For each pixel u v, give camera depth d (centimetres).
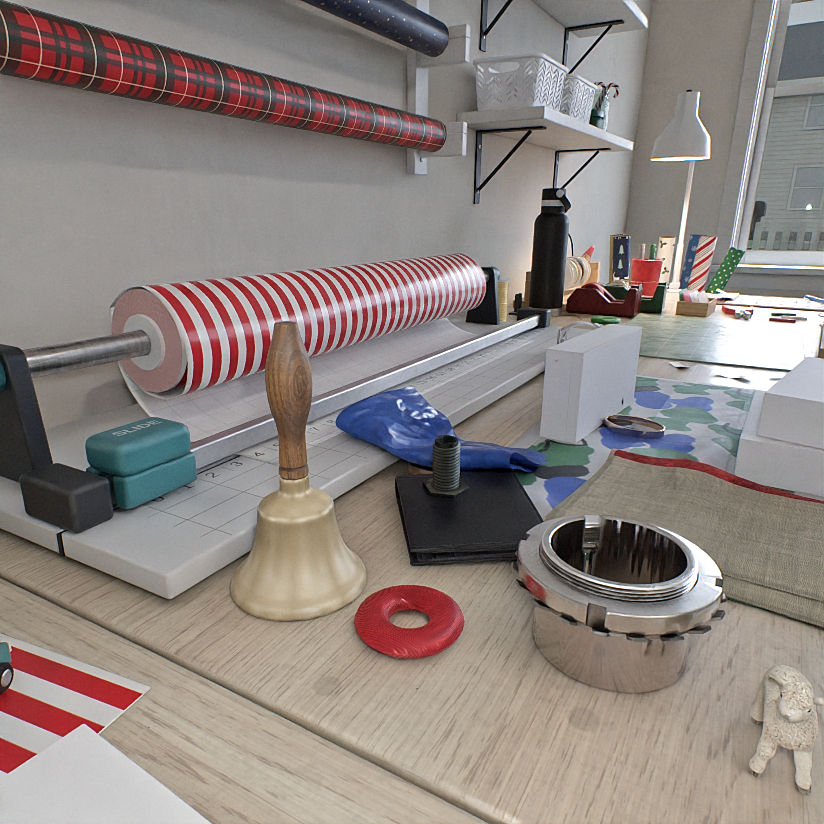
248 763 26.4
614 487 50.1
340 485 49.2
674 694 30.3
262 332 60.6
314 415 60.4
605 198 228.0
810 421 50.7
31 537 42.3
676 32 236.8
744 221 245.2
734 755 27.0
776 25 228.8
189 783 25.5
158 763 26.4
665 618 27.8
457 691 30.2
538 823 23.9
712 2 229.4
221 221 78.4
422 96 110.0
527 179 161.9
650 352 102.6
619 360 68.6
